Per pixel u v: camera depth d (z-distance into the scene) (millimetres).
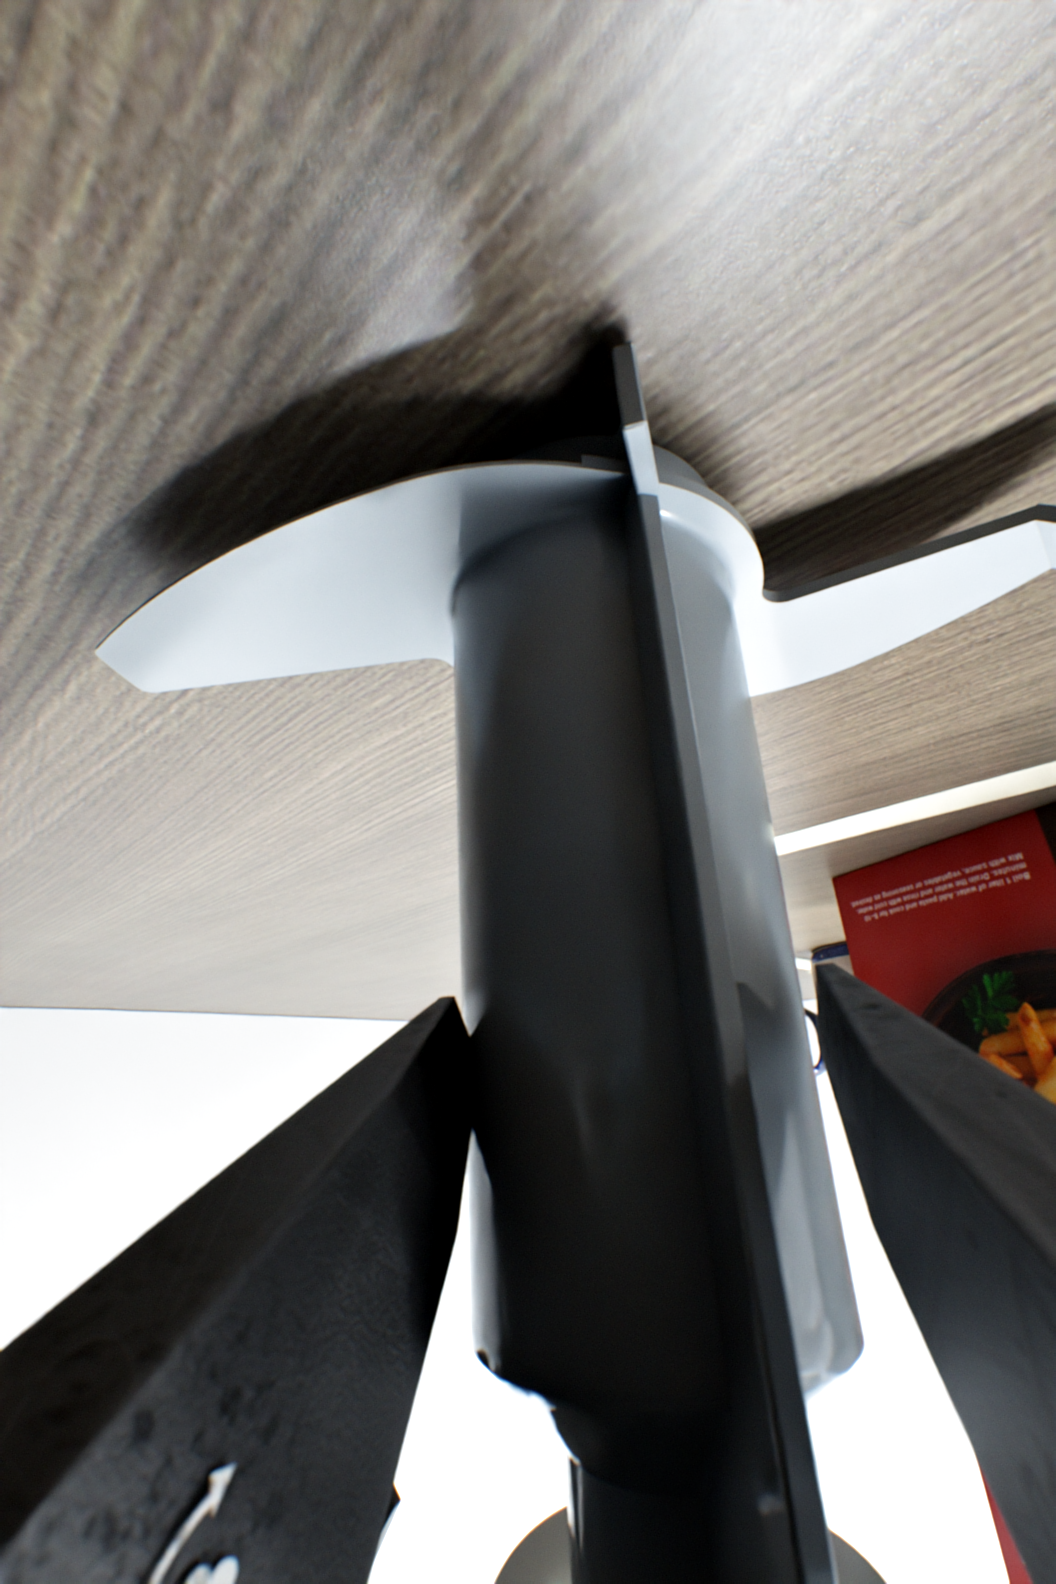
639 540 73
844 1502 652
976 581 95
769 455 89
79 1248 505
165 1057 585
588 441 84
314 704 140
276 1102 642
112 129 57
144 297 68
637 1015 57
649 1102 55
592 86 56
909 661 136
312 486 90
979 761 184
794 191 63
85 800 178
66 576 102
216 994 516
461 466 74
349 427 82
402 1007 655
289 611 94
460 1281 725
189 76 54
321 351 73
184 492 89
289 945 361
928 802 211
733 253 67
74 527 94
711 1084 51
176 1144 570
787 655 110
